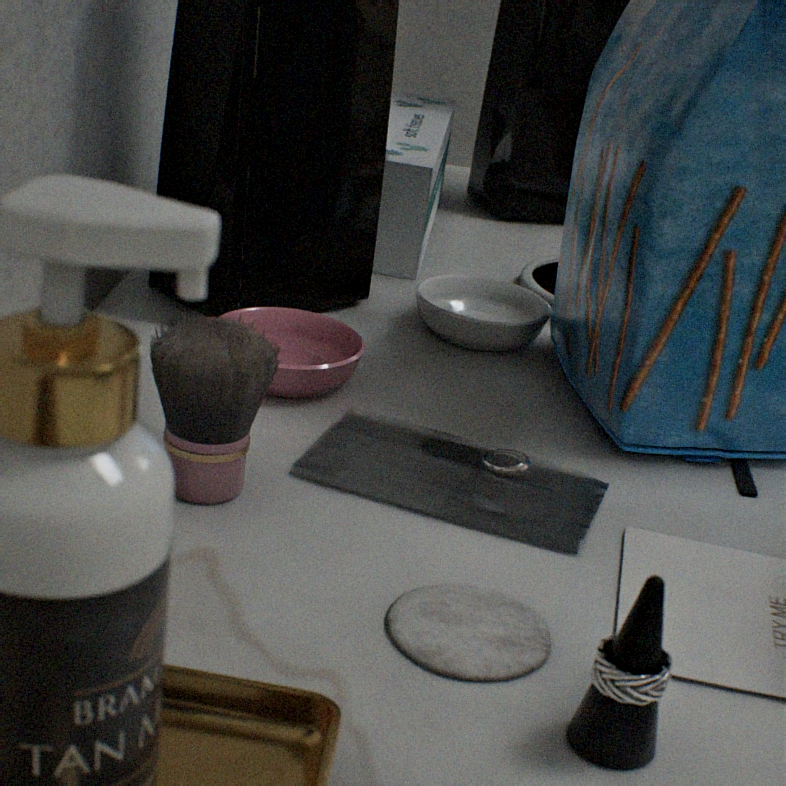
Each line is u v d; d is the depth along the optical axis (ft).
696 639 1.486
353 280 2.319
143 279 2.334
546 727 1.308
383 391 2.028
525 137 2.941
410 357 2.173
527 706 1.336
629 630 1.230
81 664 0.861
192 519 1.589
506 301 2.390
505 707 1.330
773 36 1.726
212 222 0.799
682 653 1.455
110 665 0.876
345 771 1.203
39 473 0.820
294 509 1.649
